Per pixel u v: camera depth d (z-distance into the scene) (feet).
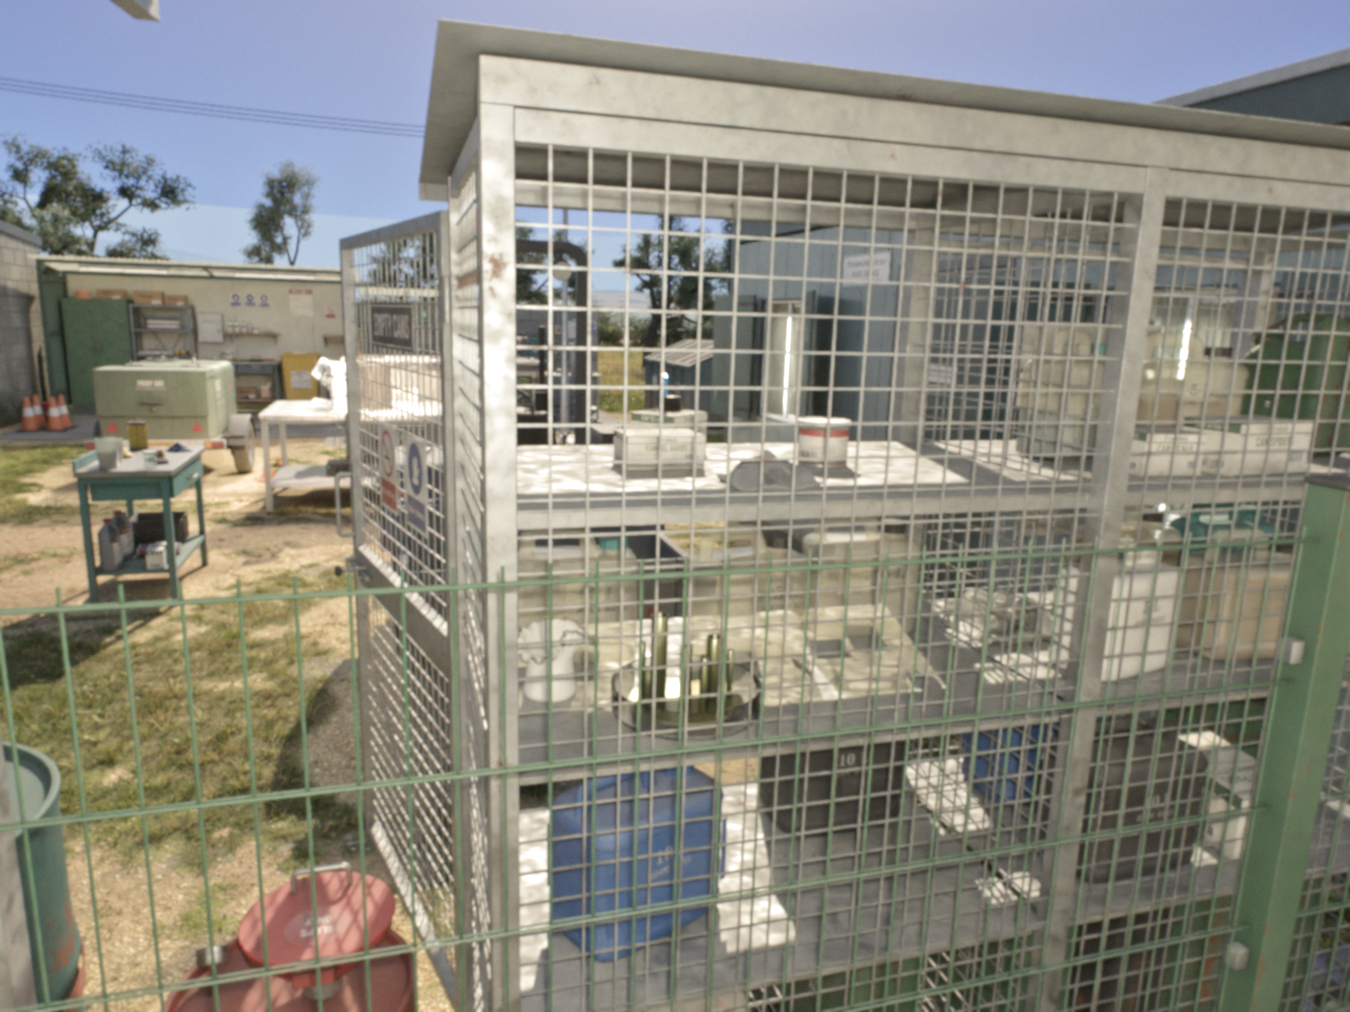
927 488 4.539
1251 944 4.601
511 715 4.106
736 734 4.717
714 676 4.932
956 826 6.493
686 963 4.713
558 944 5.152
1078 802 5.217
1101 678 5.524
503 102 3.570
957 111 4.130
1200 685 5.562
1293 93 10.026
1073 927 6.516
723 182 5.789
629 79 3.689
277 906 4.981
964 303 15.904
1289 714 4.361
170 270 48.058
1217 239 7.248
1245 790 5.667
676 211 5.955
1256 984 4.590
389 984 5.059
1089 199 4.876
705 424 4.130
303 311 51.382
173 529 17.677
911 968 6.157
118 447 17.346
